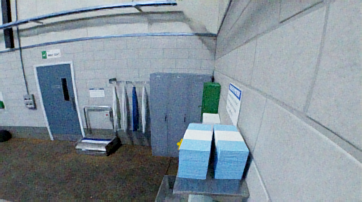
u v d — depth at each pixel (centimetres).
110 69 323.8
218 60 221.2
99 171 311.8
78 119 388.9
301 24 25.4
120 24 274.9
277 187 34.5
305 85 26.6
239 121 78.3
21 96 365.5
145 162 346.4
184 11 256.9
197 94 296.3
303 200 24.6
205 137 60.7
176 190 52.7
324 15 18.9
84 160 343.5
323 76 21.4
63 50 304.9
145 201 249.6
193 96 298.8
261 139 47.8
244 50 72.4
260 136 48.8
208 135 62.4
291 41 30.0
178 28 274.8
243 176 59.9
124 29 280.0
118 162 342.5
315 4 20.1
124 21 271.6
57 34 286.2
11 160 327.1
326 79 20.8
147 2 227.9
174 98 303.3
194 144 55.7
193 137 60.4
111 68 322.7
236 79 91.3
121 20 270.6
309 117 25.5
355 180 15.5
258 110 52.4
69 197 245.1
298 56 28.1
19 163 318.8
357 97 15.7
